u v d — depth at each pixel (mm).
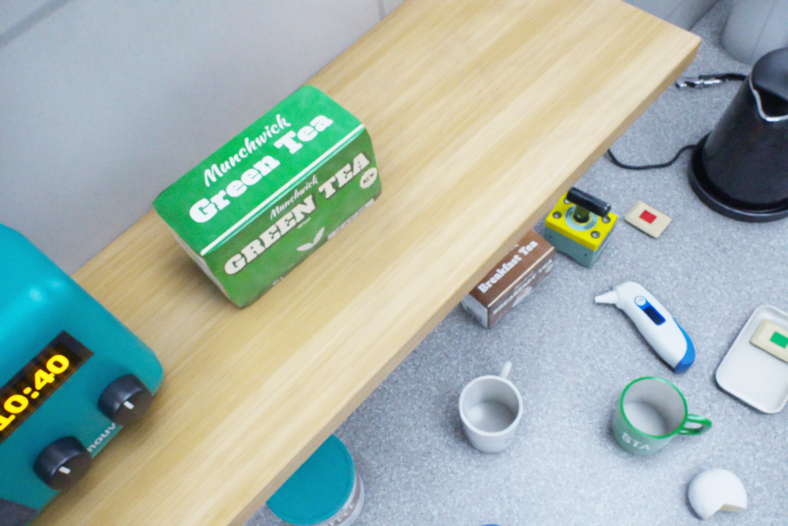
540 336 1020
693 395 951
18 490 387
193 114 521
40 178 457
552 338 1017
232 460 439
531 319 1035
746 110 948
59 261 509
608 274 1055
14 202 453
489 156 528
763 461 899
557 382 984
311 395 453
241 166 453
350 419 996
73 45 420
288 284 496
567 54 568
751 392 939
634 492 900
